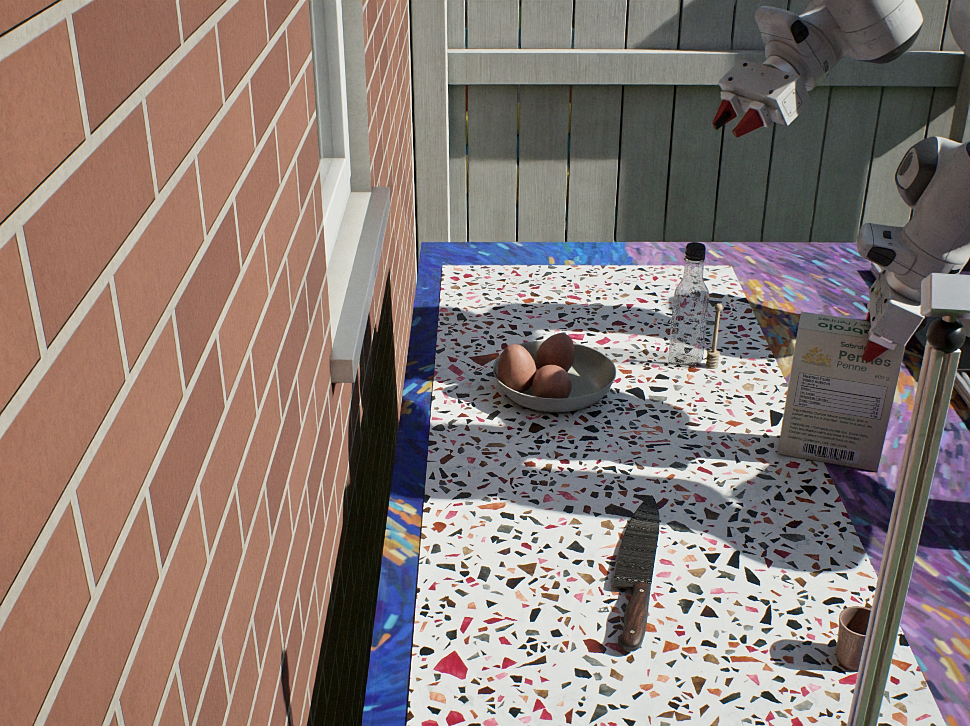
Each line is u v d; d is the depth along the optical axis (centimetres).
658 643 128.9
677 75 315.2
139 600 64.6
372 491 200.5
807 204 337.2
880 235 145.6
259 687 99.2
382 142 220.3
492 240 342.6
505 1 309.7
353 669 170.8
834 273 219.5
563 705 120.6
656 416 172.5
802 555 142.9
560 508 151.8
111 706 59.6
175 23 72.1
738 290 212.2
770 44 156.1
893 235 145.8
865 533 147.1
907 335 146.2
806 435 160.3
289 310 115.0
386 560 142.4
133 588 63.5
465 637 129.8
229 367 87.8
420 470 160.0
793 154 330.0
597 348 191.8
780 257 226.3
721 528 147.9
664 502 152.9
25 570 48.4
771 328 198.8
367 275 167.5
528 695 121.9
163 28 69.4
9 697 46.7
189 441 75.8
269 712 103.8
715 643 128.9
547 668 125.4
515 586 137.7
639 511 150.6
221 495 85.0
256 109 98.1
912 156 147.1
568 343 178.4
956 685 123.1
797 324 200.2
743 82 155.9
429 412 173.8
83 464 55.6
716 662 126.2
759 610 133.8
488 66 314.0
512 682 123.6
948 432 168.7
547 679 124.0
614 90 321.2
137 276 64.3
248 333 94.9
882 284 151.2
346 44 186.5
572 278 216.9
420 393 178.9
